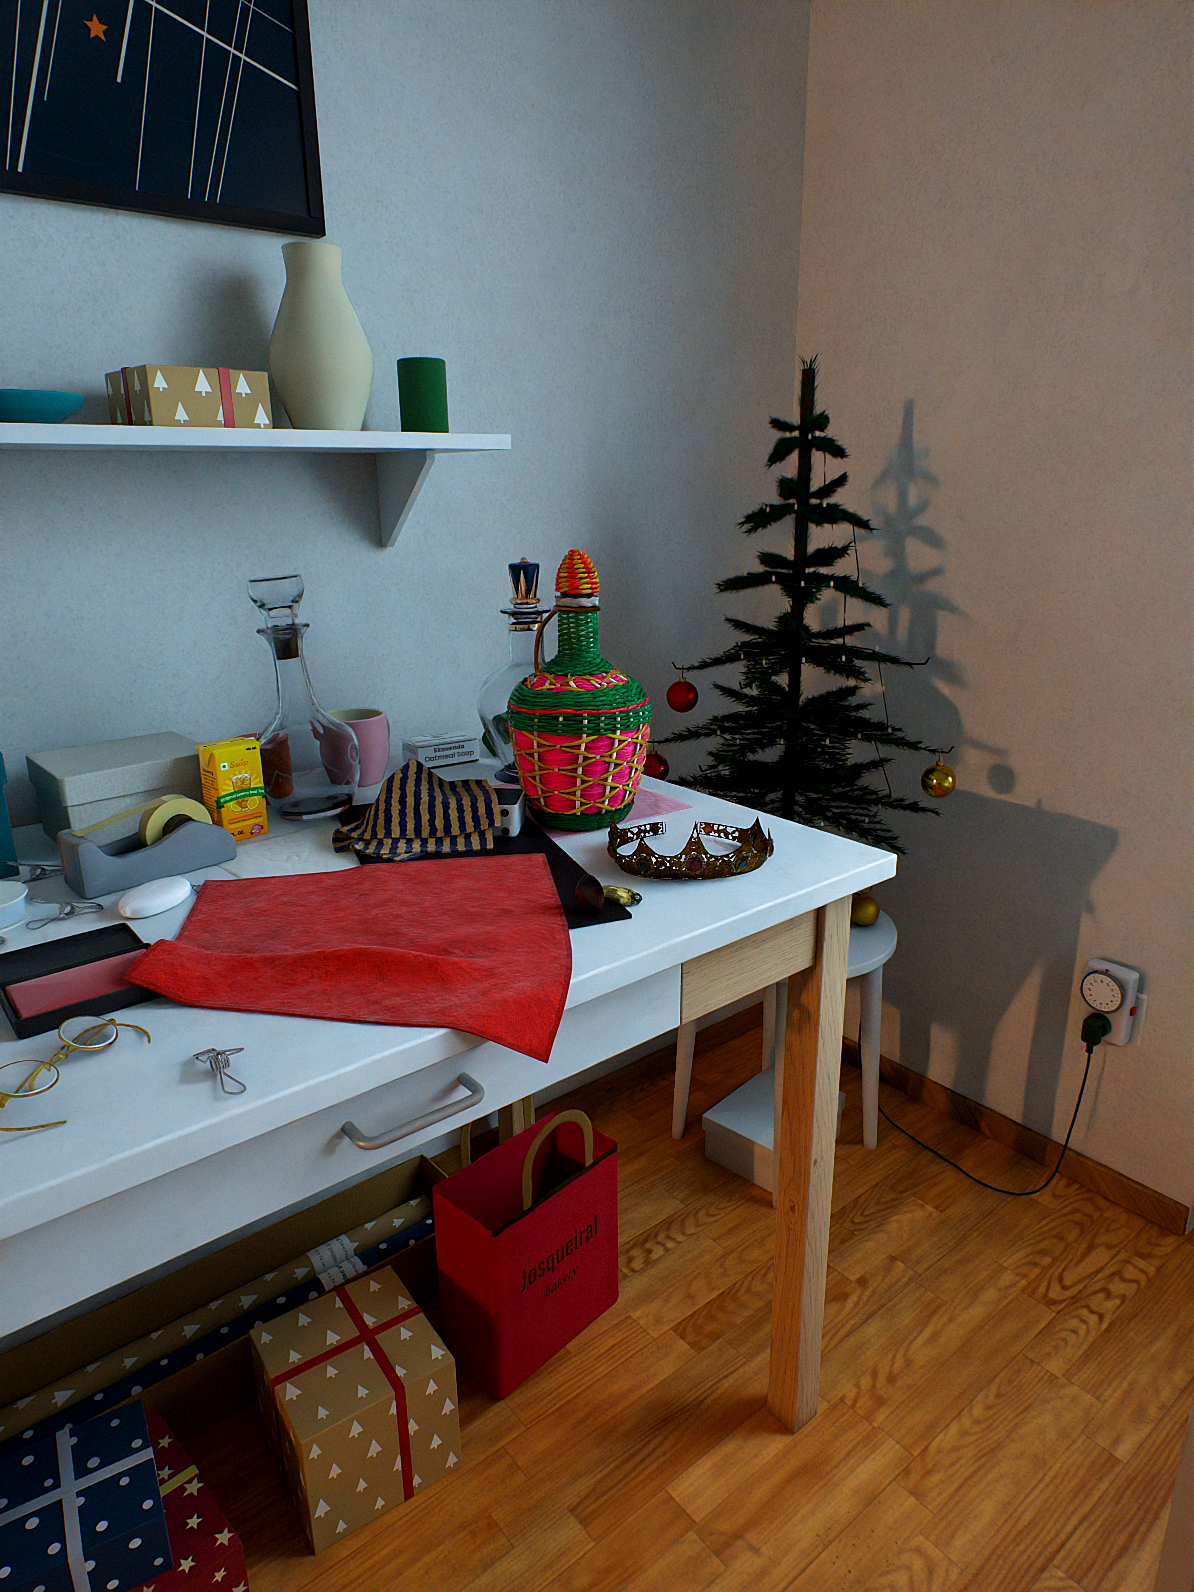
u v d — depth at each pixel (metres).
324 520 1.312
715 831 1.077
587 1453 1.205
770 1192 1.643
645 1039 0.900
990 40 1.429
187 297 1.153
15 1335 1.291
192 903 0.928
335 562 1.334
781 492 1.481
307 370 1.129
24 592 1.115
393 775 1.073
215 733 1.283
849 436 1.734
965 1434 1.224
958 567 1.623
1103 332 1.387
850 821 1.484
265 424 1.097
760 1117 1.698
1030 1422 1.239
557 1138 1.443
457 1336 1.312
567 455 1.529
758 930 0.911
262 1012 0.733
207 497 1.214
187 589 1.223
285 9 1.137
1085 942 1.578
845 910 1.045
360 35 1.209
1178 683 1.399
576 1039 0.845
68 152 1.039
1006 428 1.518
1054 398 1.455
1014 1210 1.597
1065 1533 1.108
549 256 1.435
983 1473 1.176
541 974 0.782
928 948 1.811
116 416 1.085
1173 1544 0.926
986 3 1.423
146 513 1.175
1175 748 1.419
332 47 1.192
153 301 1.132
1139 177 1.317
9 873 0.993
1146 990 1.517
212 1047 0.690
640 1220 1.584
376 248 1.277
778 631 1.521
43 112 1.018
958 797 1.704
